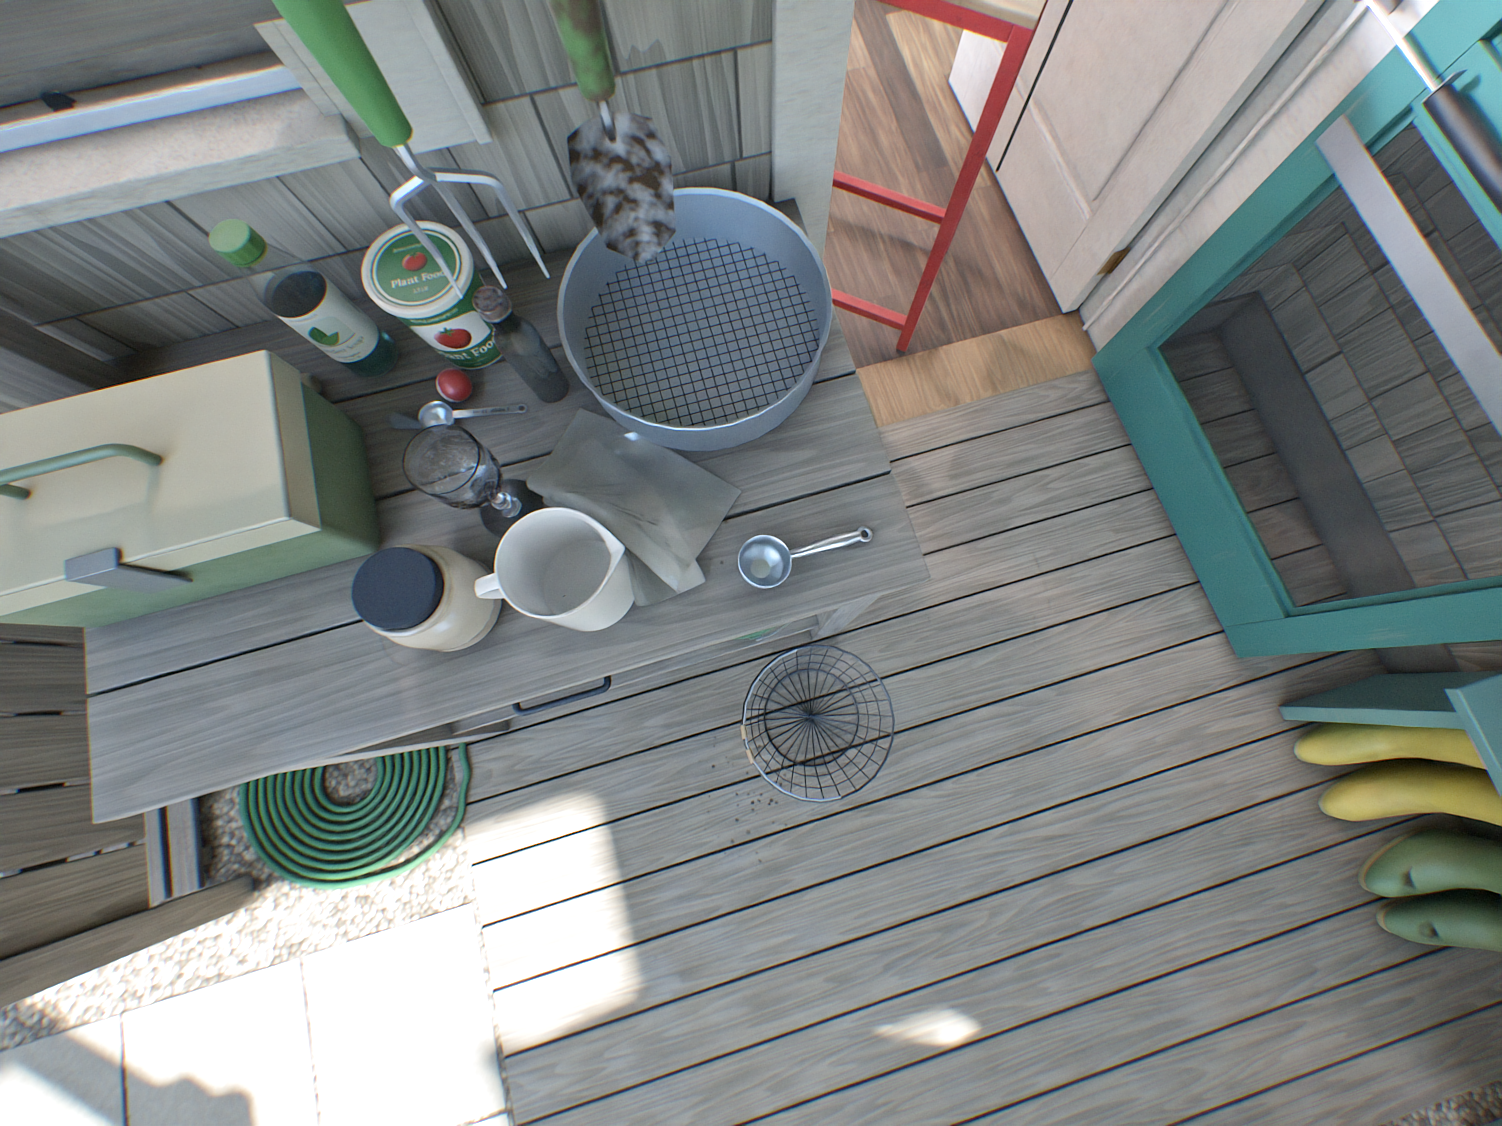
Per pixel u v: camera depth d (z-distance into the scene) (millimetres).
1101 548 1632
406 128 356
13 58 432
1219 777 1506
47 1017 1374
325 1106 1336
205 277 706
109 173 557
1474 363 914
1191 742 1524
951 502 1656
